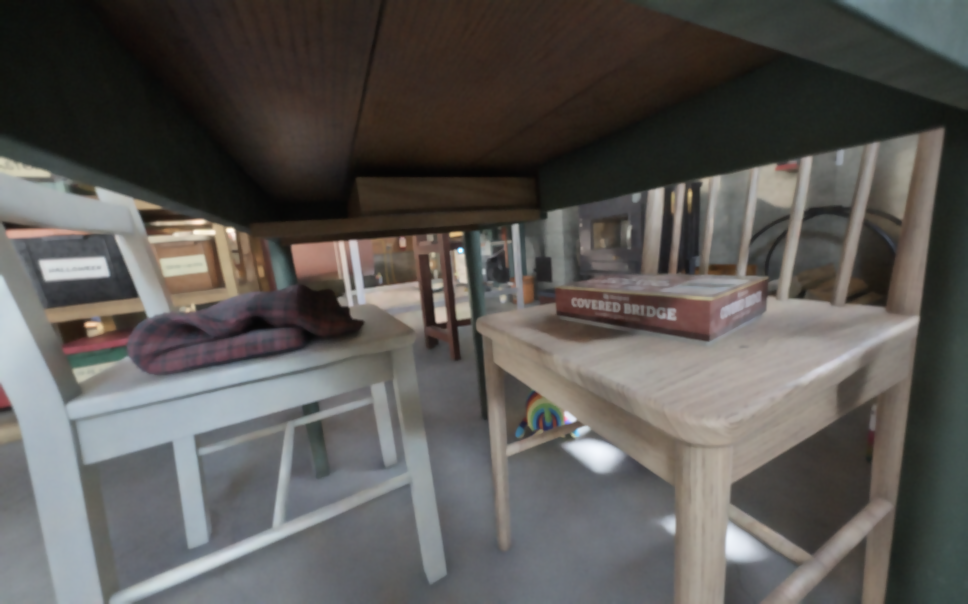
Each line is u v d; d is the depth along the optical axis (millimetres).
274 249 806
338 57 244
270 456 1050
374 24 213
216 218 342
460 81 297
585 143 539
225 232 1557
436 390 1420
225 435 1210
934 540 262
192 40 211
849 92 274
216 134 362
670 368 301
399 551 673
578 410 367
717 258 2182
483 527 711
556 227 2844
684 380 275
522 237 3398
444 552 661
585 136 501
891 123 257
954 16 123
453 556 651
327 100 309
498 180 648
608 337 406
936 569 264
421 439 563
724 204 2097
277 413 1347
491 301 3461
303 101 306
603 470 847
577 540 660
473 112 369
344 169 556
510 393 1325
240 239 1952
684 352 335
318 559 673
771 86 319
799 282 1410
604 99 368
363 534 723
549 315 550
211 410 428
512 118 399
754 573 567
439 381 1513
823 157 1659
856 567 561
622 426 307
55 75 144
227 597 613
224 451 1104
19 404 342
